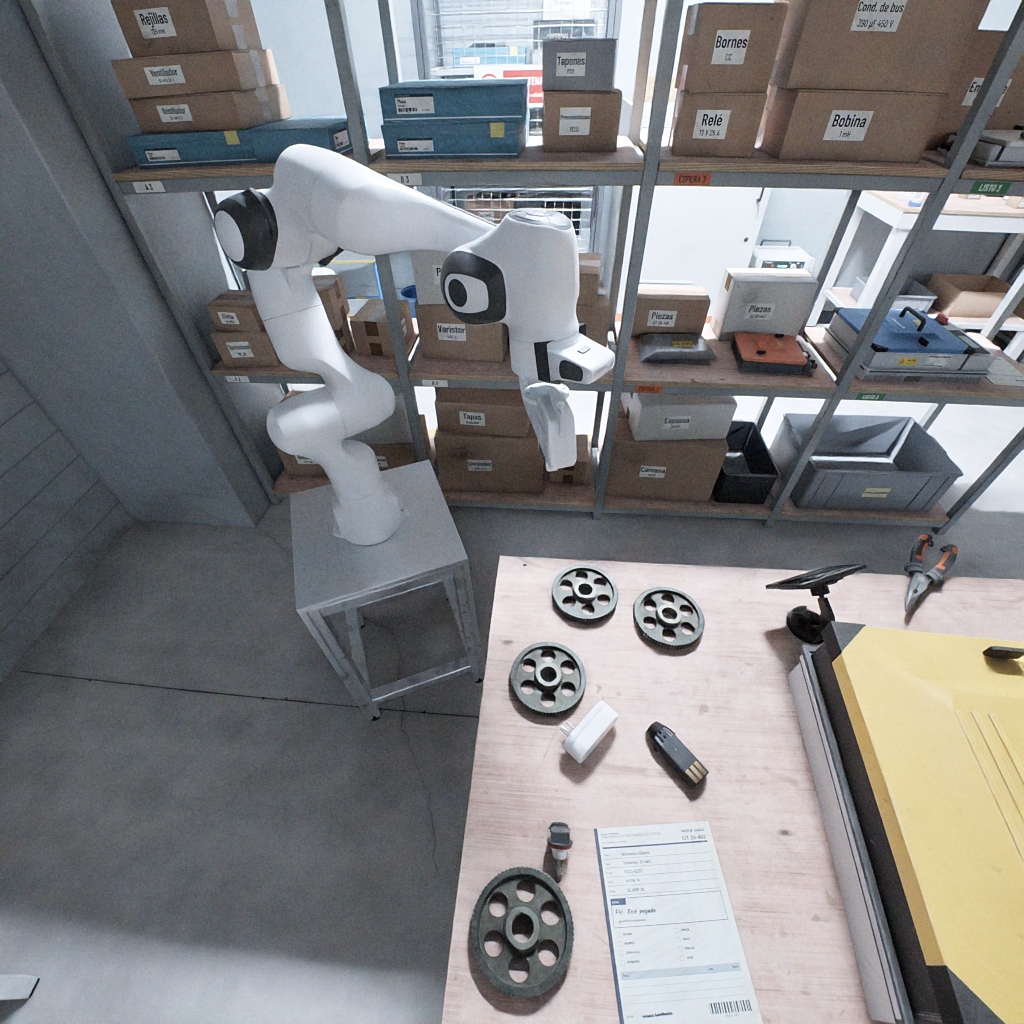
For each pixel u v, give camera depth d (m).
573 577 0.850
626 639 0.772
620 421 1.915
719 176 1.155
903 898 0.438
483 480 2.015
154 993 1.024
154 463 1.824
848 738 0.555
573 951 0.502
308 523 1.179
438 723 1.468
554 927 0.510
